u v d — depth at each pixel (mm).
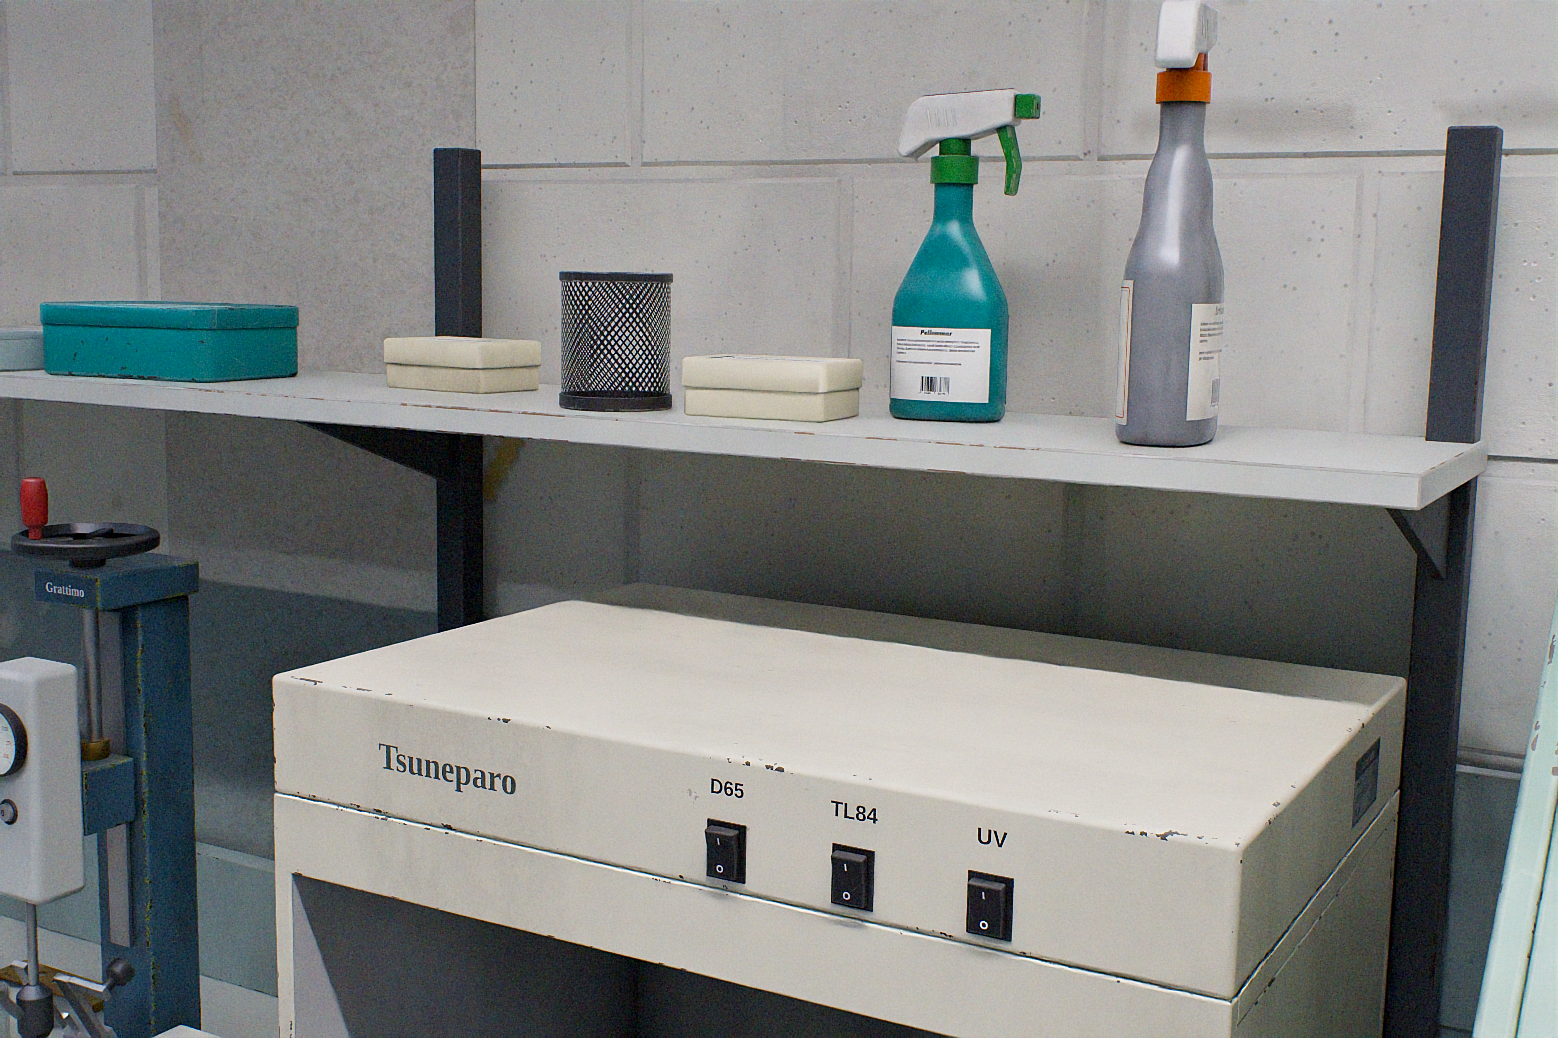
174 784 1505
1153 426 1064
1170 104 1076
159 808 1493
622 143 1486
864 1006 903
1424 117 1172
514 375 1425
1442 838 1170
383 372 1641
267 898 1736
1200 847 804
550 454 1561
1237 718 1023
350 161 1632
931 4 1335
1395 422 1203
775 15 1401
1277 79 1216
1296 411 1235
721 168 1445
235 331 1483
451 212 1520
